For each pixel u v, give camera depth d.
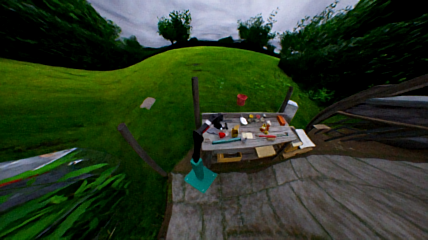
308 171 1.618
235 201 1.348
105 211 1.166
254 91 4.196
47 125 2.382
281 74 7.815
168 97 3.557
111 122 2.553
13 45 7.235
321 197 1.349
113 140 2.033
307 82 4.908
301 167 1.686
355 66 3.573
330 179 1.553
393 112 1.436
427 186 1.724
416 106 1.369
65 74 6.221
